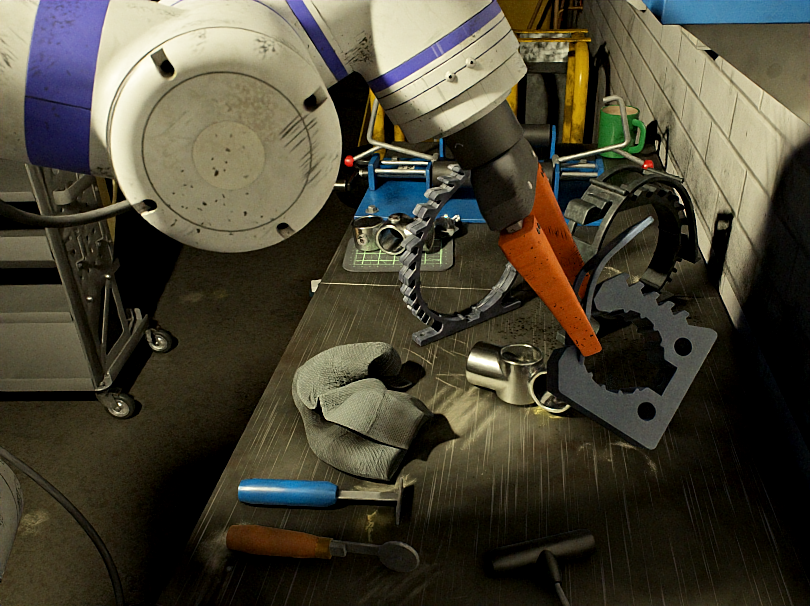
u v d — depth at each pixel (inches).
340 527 28.15
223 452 82.45
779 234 33.57
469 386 35.56
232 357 98.80
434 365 37.18
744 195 39.00
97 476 79.81
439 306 42.20
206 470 80.03
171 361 98.48
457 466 30.81
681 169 54.38
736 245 40.04
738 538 27.03
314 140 12.51
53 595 66.60
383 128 97.31
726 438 31.73
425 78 17.80
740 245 39.33
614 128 60.94
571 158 54.84
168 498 76.59
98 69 12.25
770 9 21.51
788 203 32.62
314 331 40.35
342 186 55.45
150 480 78.99
